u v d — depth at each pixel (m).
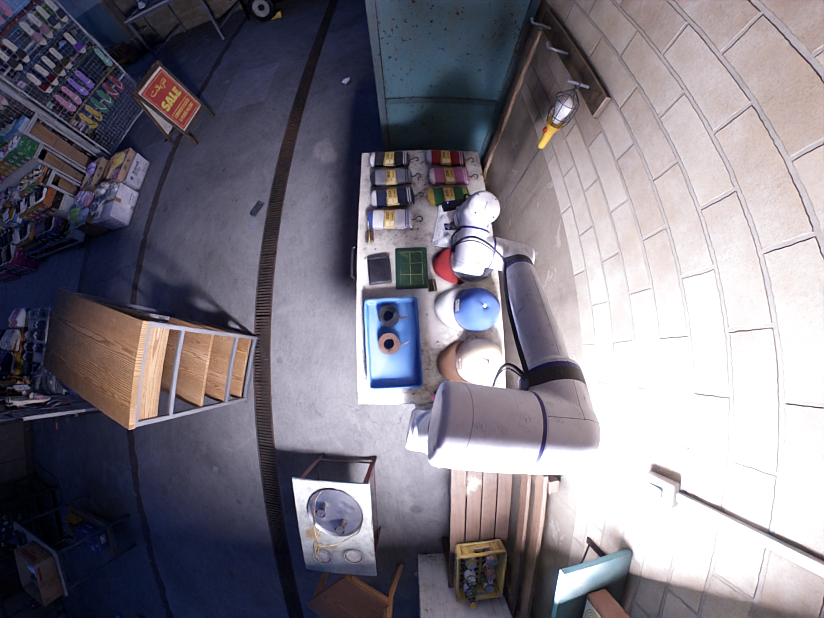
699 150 0.284
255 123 2.079
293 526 1.542
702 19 0.180
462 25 0.723
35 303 1.887
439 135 1.434
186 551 1.474
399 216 1.052
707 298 0.323
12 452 1.325
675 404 0.390
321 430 1.656
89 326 0.784
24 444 1.486
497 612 0.890
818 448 0.124
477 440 0.302
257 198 1.927
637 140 0.428
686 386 0.367
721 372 0.291
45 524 1.350
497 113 1.211
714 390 0.302
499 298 1.024
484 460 0.305
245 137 2.053
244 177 1.970
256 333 1.760
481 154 1.587
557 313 0.937
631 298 0.541
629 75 0.381
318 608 1.030
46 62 0.895
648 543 0.371
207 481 1.590
